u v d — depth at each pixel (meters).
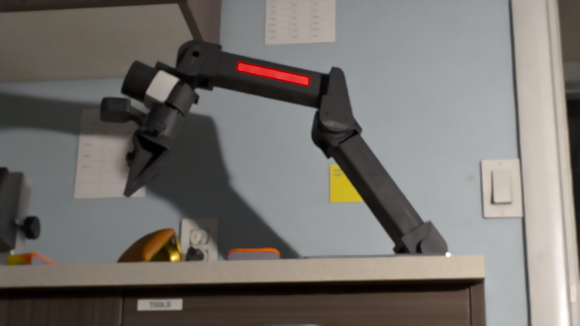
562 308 1.984
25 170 2.237
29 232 2.017
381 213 1.858
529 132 2.114
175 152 2.209
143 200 2.179
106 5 2.023
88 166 2.220
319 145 1.922
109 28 2.097
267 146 2.187
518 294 2.013
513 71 2.178
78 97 2.284
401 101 2.186
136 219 2.166
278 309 1.511
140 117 1.847
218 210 2.151
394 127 2.167
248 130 2.206
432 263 1.487
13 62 2.232
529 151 2.100
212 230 2.131
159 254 1.648
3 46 2.171
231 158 2.188
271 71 1.909
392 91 2.196
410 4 2.263
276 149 2.183
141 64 1.878
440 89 2.184
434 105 2.173
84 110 2.269
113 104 1.837
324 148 1.921
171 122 1.845
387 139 2.160
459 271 1.478
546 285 2.001
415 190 2.113
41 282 1.550
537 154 2.095
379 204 1.852
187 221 2.145
